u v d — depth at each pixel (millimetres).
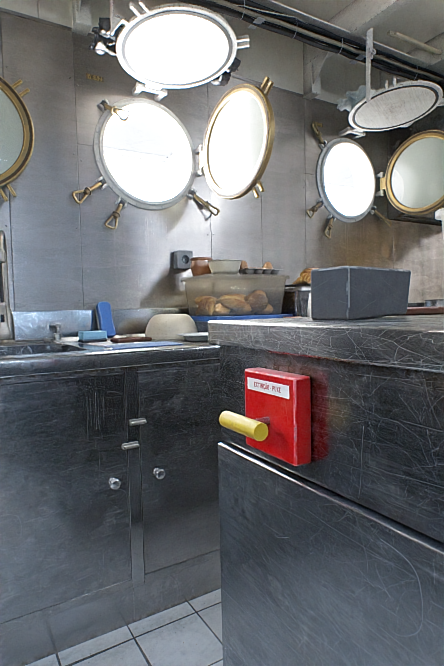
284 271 2416
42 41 1761
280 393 566
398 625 451
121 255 1955
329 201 2527
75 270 1858
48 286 1806
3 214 1713
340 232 2615
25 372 1200
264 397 596
